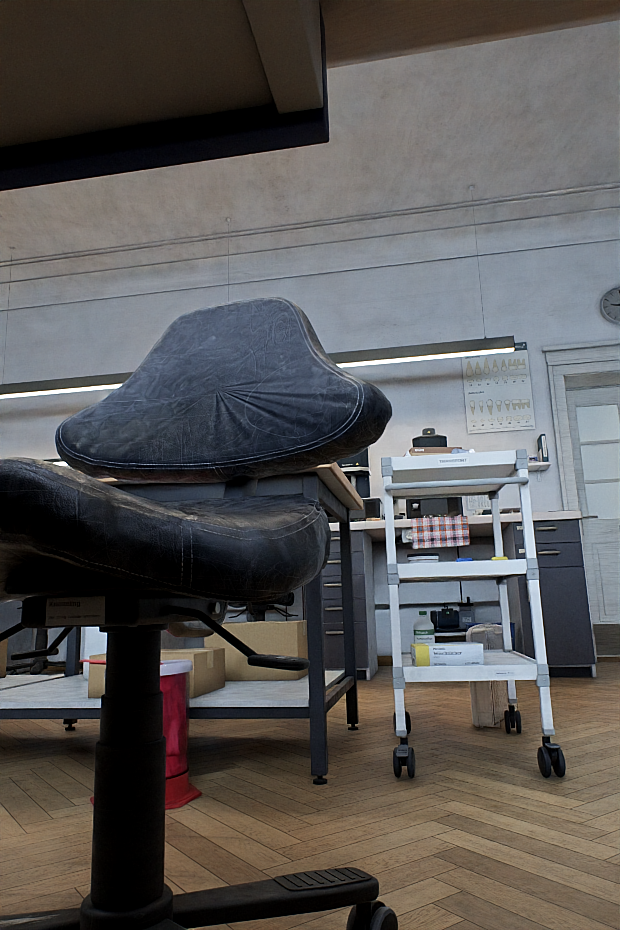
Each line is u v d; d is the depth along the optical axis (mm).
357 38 387
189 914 730
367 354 4580
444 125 4114
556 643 3770
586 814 1403
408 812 1454
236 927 957
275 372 1054
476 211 5037
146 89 332
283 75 317
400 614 4894
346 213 5010
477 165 4504
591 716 2540
